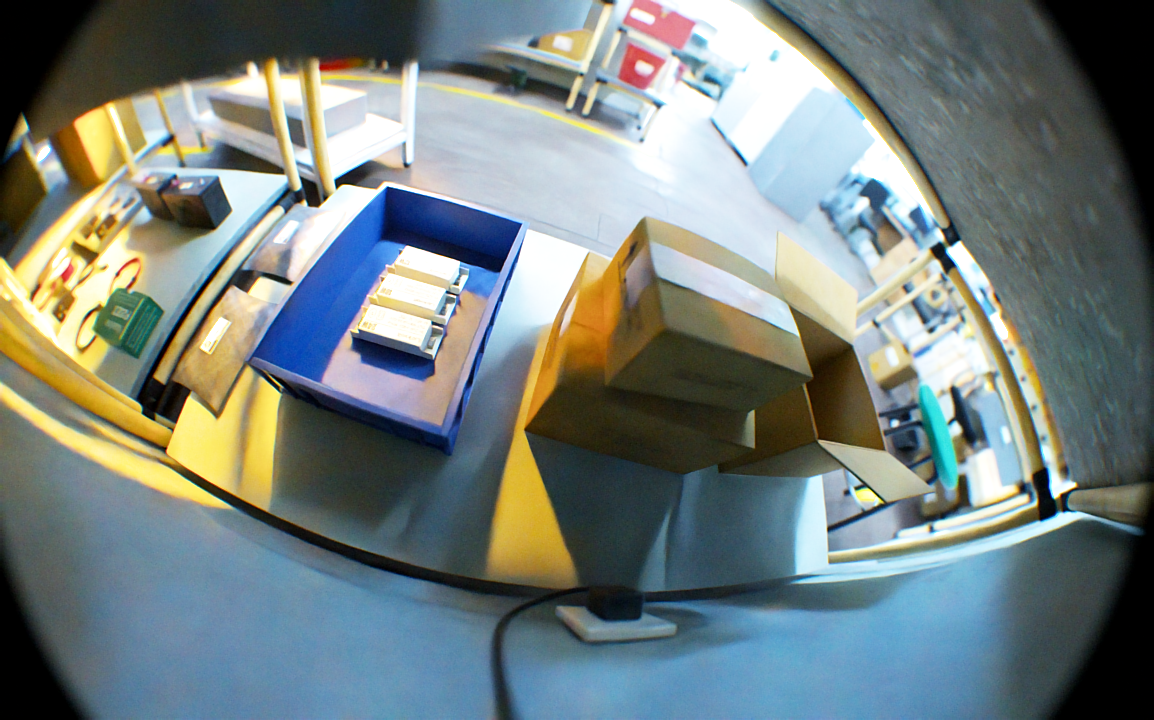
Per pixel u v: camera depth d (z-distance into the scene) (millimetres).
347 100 589
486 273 491
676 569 379
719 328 237
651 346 234
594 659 154
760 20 198
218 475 233
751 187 2097
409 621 160
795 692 81
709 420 322
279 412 300
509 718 68
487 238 480
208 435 244
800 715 61
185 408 238
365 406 264
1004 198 83
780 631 181
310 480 284
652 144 1699
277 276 369
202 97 746
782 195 2051
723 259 295
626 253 305
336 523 276
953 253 1914
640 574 362
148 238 276
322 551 254
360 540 279
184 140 589
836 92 1283
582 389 288
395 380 367
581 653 163
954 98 67
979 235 192
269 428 287
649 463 428
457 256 488
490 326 448
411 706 70
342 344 361
